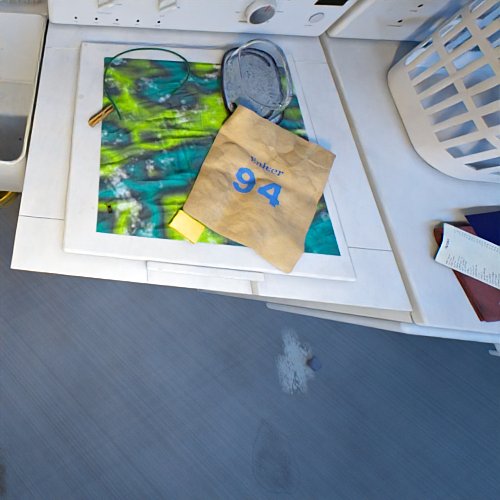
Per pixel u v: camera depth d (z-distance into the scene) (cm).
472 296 47.4
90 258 51.7
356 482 103.7
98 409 114.0
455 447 106.8
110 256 50.4
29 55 99.4
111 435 110.7
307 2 62.1
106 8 66.3
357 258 50.6
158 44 71.5
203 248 50.0
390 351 119.1
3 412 114.3
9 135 103.1
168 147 57.9
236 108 57.2
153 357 120.4
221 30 71.0
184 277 51.7
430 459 105.6
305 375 116.6
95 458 108.1
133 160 56.9
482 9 48.4
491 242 49.7
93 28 74.2
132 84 64.3
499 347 75.1
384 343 120.3
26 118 105.8
